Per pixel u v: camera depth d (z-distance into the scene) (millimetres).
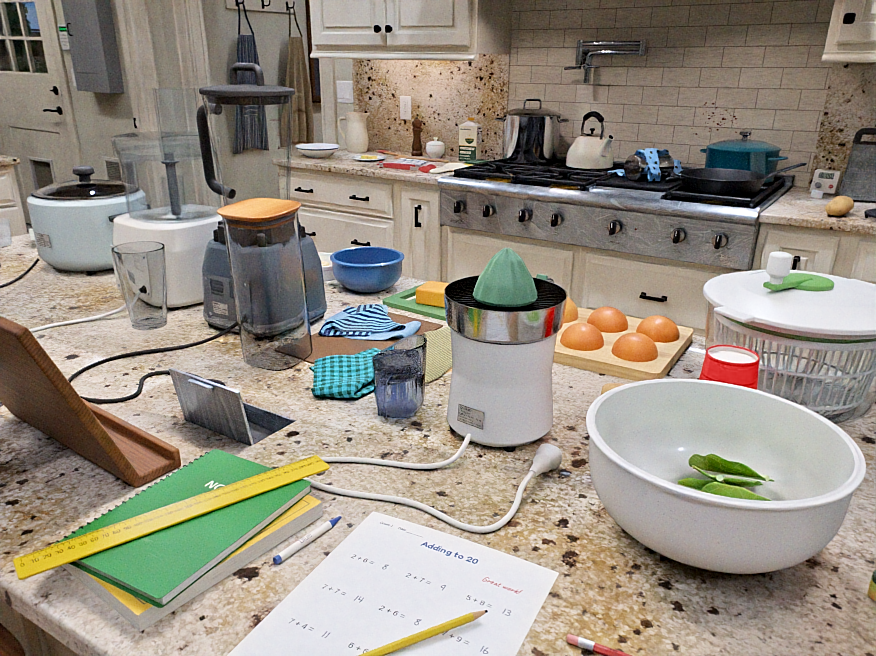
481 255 3004
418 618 650
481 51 3117
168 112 4696
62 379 743
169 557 685
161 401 1054
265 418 1045
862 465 680
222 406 933
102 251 1619
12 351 748
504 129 3149
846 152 2714
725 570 667
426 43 3179
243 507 759
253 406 1053
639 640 633
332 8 3399
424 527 773
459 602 670
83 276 1632
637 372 1127
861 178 2511
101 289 1545
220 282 1270
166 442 892
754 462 831
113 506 811
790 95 2767
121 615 656
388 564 718
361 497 826
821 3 2633
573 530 776
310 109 5639
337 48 3475
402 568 712
